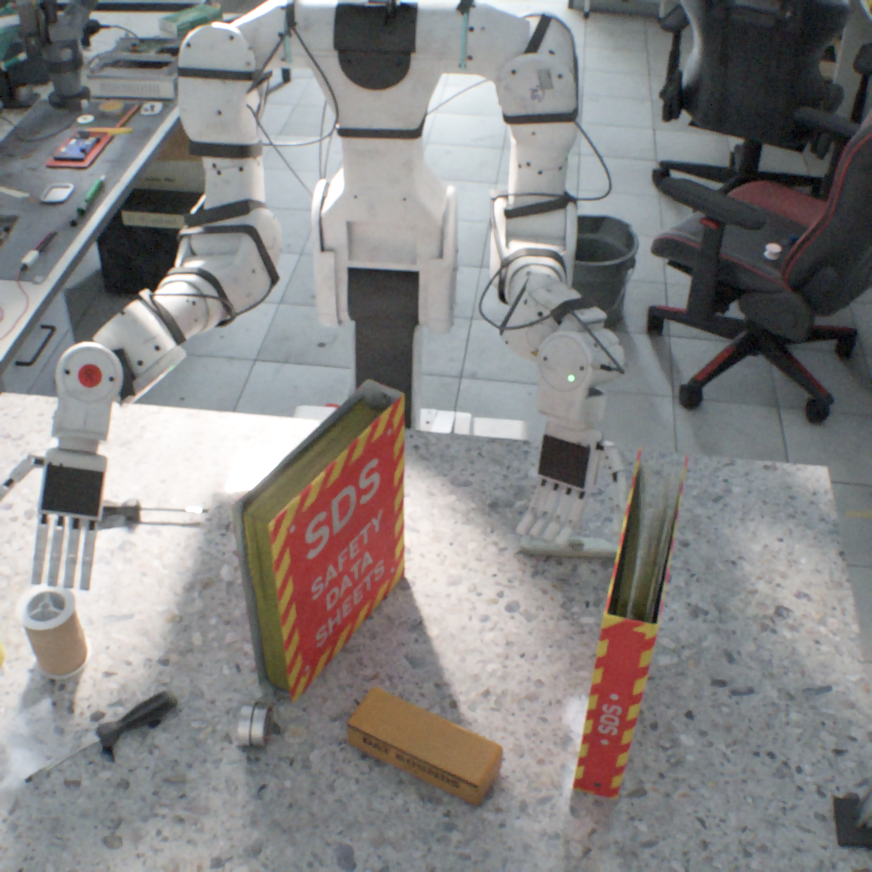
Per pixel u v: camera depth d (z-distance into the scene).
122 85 2.709
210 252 1.579
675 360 3.225
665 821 1.216
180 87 1.489
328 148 1.714
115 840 1.185
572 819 1.219
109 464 1.661
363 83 1.493
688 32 5.354
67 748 1.275
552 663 1.388
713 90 3.437
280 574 1.186
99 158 2.477
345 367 3.177
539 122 1.507
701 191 2.647
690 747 1.292
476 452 1.693
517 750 1.289
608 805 1.233
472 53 1.455
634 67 4.961
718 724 1.317
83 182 2.387
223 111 1.498
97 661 1.376
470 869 1.171
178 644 1.401
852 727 1.312
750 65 3.267
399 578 1.487
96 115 2.663
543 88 1.466
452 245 1.708
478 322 3.356
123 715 1.291
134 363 1.367
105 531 1.552
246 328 3.319
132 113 2.656
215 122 1.509
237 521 1.172
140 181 3.285
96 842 1.182
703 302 2.784
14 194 2.346
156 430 1.723
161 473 1.647
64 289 3.482
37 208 2.298
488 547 1.541
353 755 1.281
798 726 1.314
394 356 1.846
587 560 1.524
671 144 4.338
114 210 2.332
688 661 1.391
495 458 1.683
